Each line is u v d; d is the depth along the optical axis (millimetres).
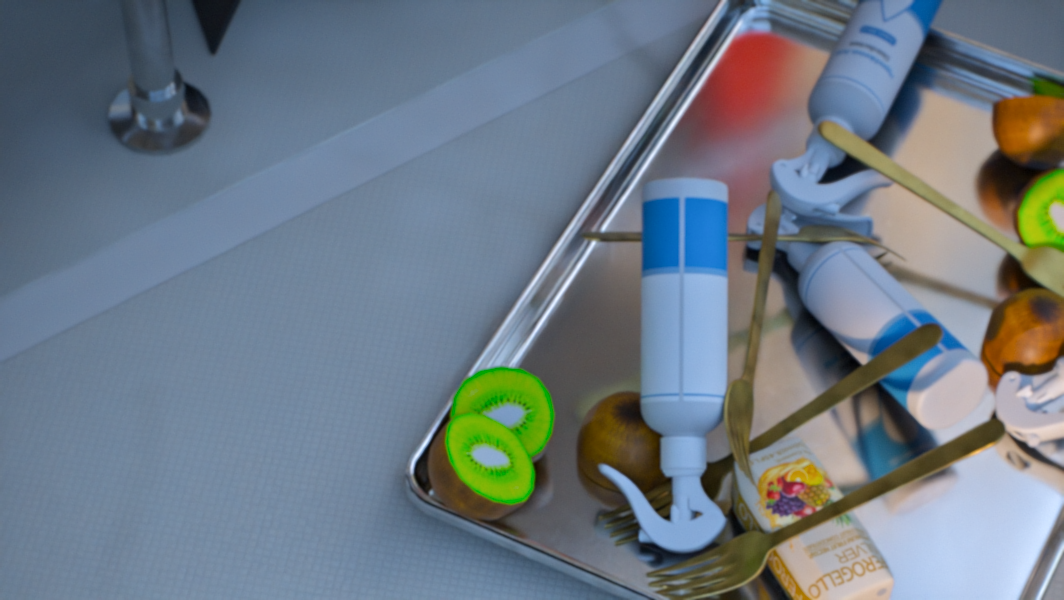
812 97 1379
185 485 1266
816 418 1306
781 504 1220
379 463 1279
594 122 1426
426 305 1342
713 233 1230
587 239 1267
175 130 1401
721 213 1235
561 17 1475
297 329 1328
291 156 1401
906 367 1256
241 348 1319
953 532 1266
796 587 1212
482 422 1228
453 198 1387
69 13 1461
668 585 1240
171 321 1328
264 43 1453
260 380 1307
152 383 1303
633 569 1245
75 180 1384
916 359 1253
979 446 1161
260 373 1310
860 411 1309
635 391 1311
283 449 1282
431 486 1270
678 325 1225
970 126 1434
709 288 1229
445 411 1268
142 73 1368
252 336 1324
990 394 1319
